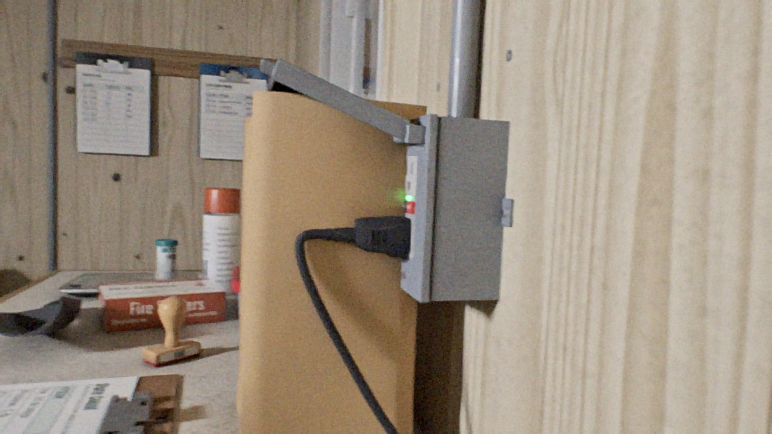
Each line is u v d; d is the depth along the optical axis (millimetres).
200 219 1928
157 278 1055
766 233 180
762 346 180
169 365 639
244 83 1890
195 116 1895
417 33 556
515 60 351
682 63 216
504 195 359
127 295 773
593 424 265
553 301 302
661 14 227
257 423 374
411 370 401
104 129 1792
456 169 349
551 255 306
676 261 217
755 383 182
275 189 364
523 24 342
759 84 183
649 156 232
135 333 757
